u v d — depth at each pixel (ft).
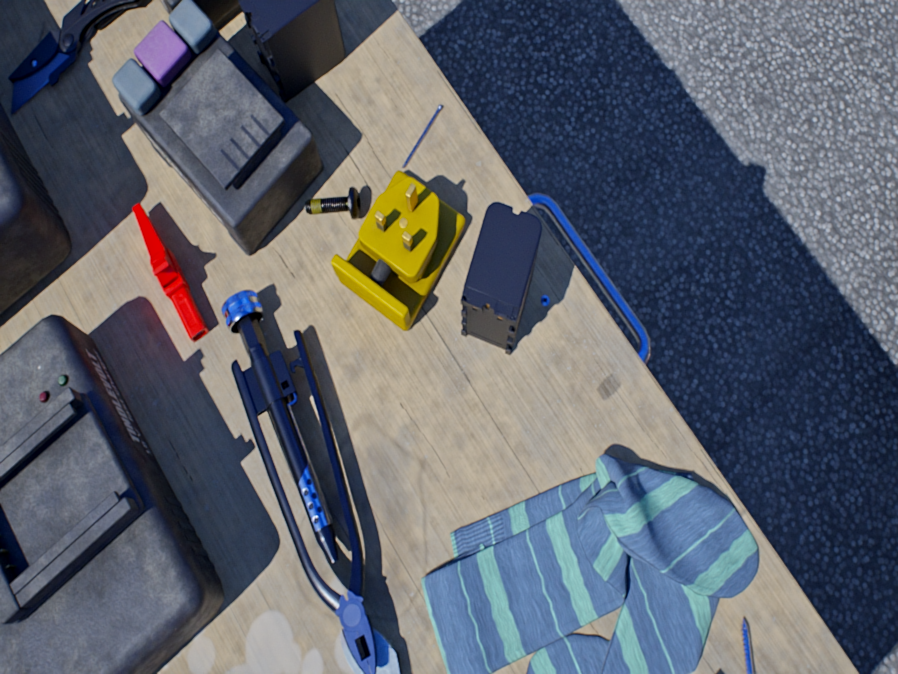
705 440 4.431
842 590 4.236
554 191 4.786
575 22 5.045
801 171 4.789
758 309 4.598
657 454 1.798
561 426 1.816
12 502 1.563
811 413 4.456
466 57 5.002
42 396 1.630
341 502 1.726
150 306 1.898
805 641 1.702
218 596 1.657
